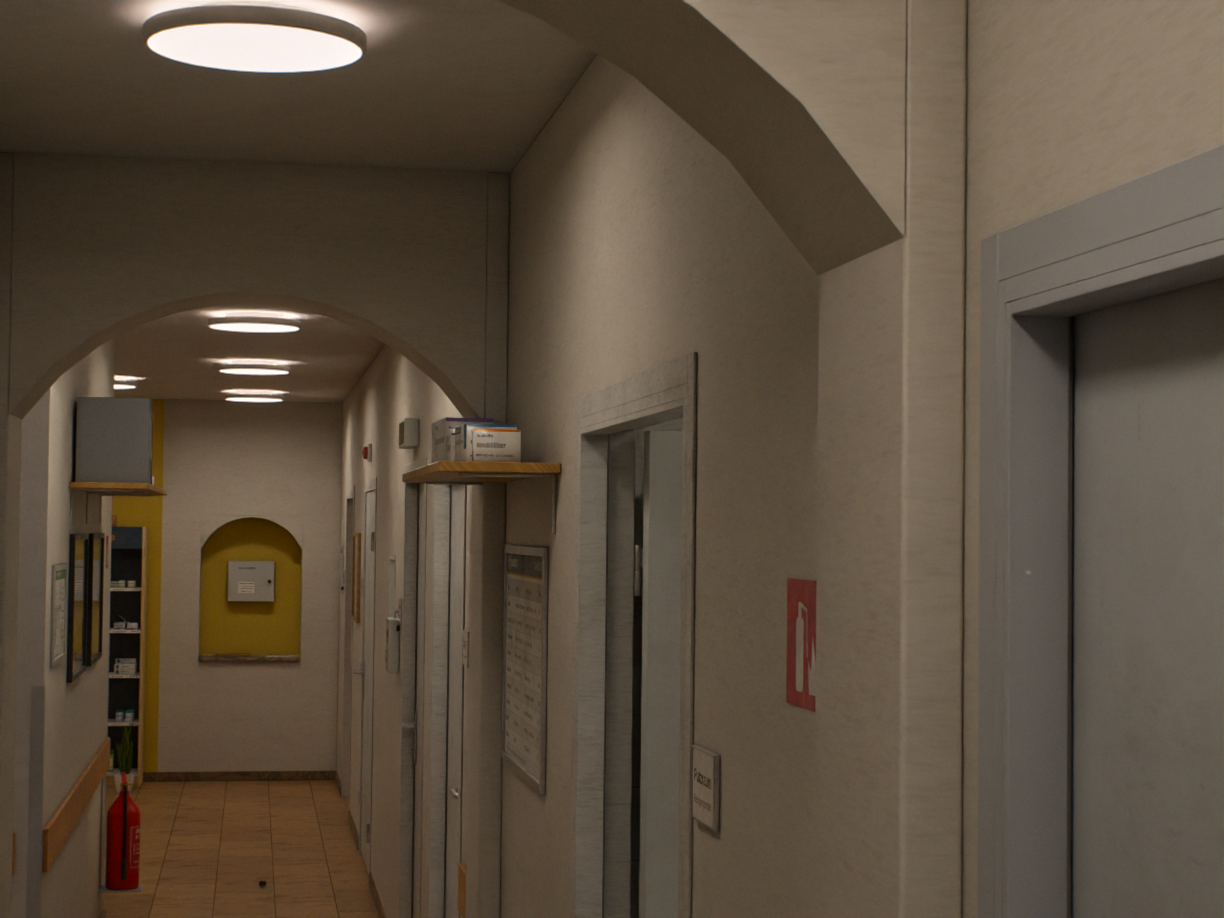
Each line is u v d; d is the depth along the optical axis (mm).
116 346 10993
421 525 8858
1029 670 1798
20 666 6878
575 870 4143
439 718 7498
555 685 4500
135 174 5309
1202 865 1560
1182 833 1594
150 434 7913
